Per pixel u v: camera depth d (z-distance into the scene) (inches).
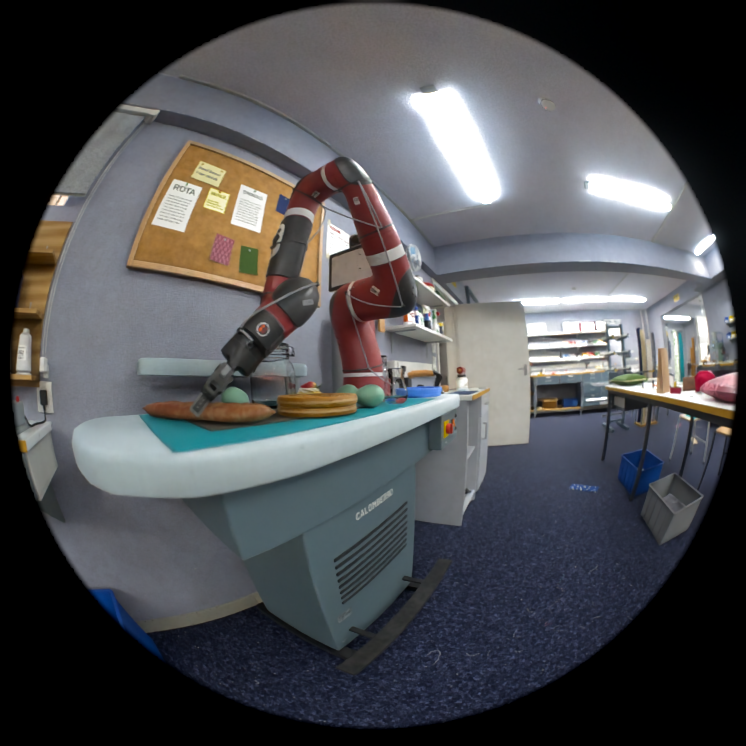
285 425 16.52
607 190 34.26
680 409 16.70
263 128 27.92
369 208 21.94
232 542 10.90
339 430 16.30
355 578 21.73
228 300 31.40
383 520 27.49
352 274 36.61
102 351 14.94
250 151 30.23
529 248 82.02
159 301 22.16
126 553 10.20
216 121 18.73
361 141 43.68
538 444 115.56
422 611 26.42
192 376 23.95
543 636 9.69
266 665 9.26
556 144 29.54
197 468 8.51
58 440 6.42
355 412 23.38
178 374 21.19
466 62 13.23
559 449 99.24
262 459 11.27
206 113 15.89
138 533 13.95
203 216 25.53
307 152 38.91
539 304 181.33
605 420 126.15
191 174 21.41
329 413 19.99
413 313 70.58
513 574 30.67
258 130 27.14
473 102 26.03
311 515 16.20
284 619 20.78
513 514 55.26
